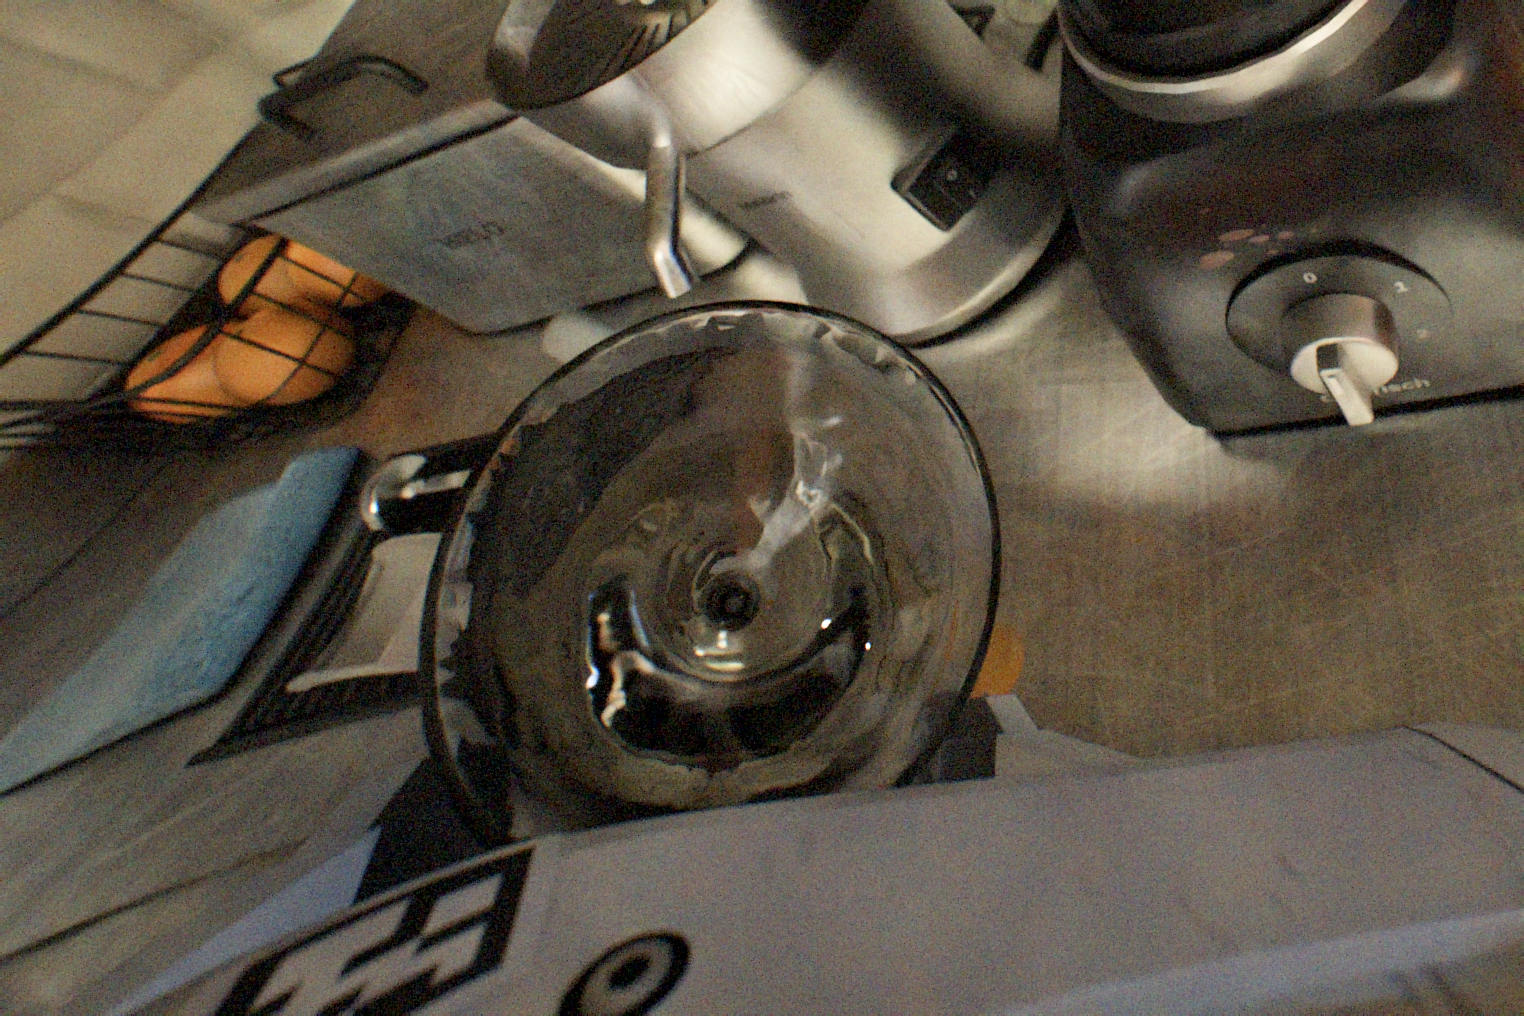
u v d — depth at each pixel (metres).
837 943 0.083
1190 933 0.086
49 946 0.555
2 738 0.676
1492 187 0.302
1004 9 0.674
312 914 0.117
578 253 0.622
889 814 0.102
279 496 0.670
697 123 0.391
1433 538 0.365
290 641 0.606
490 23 0.563
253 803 0.554
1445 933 0.089
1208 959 0.083
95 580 0.745
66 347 0.808
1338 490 0.390
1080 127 0.341
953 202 0.476
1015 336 0.505
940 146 0.462
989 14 0.626
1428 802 0.109
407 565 0.589
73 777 0.627
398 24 0.635
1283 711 0.354
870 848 0.096
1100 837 0.100
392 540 0.560
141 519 0.773
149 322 0.797
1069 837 0.100
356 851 0.119
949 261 0.496
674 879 0.091
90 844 0.589
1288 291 0.333
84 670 0.674
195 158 0.886
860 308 0.513
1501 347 0.351
